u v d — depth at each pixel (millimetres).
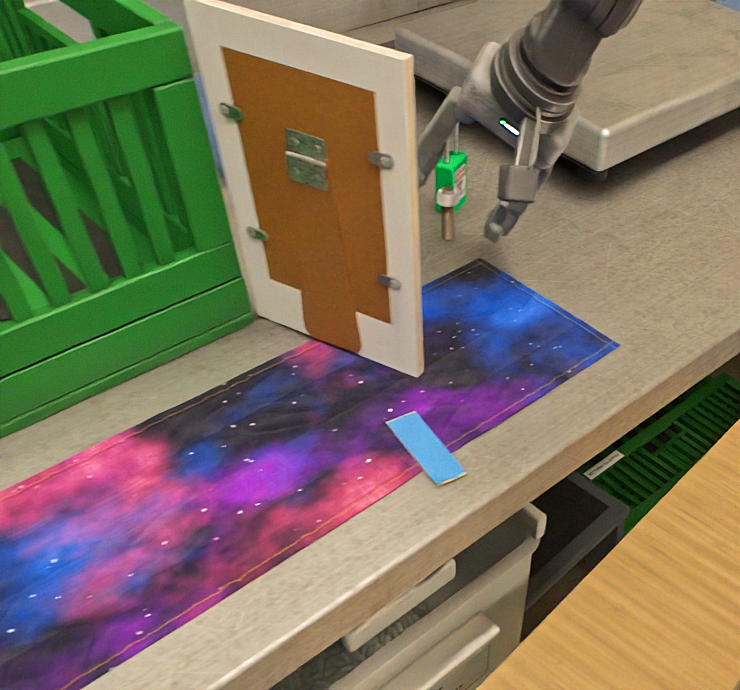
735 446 814
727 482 782
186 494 526
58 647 452
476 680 872
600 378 627
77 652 451
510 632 857
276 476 541
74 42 592
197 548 500
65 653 451
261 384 598
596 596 689
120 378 585
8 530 500
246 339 630
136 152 499
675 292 705
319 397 592
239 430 566
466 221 756
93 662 448
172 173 527
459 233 742
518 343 646
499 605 785
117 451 547
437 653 723
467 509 536
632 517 1618
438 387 607
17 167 744
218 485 533
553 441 580
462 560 911
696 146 878
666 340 662
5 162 451
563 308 680
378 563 504
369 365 618
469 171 814
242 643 462
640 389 622
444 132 630
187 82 492
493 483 551
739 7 1103
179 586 483
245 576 490
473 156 834
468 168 818
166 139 505
